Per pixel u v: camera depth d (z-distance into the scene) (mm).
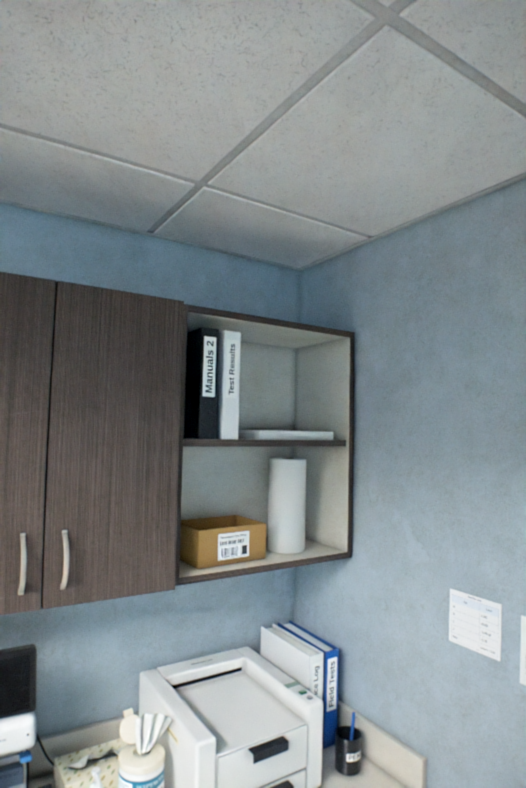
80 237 1398
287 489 1468
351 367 1533
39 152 1045
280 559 1388
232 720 1228
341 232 1459
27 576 984
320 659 1414
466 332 1213
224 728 1192
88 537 1055
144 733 1125
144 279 1497
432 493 1271
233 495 1610
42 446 1014
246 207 1307
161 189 1214
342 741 1301
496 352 1141
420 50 734
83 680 1339
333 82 815
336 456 1558
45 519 1011
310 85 832
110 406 1095
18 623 1259
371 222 1381
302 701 1251
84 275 1399
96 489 1069
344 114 901
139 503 1120
